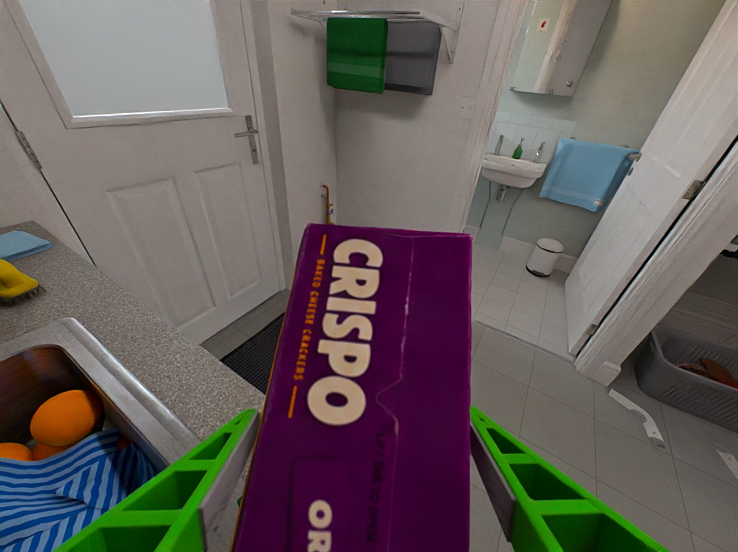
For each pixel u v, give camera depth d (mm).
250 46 1243
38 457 438
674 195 1211
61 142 875
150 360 471
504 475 72
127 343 495
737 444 1361
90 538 57
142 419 394
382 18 1106
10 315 524
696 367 1507
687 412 1477
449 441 80
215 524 69
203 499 65
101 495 395
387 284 96
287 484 78
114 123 956
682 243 1143
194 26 1059
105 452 439
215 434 86
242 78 1264
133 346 491
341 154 1807
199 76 1130
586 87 1918
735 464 1279
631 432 1369
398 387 86
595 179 2050
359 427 82
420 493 77
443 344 89
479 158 1423
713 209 1052
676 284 1220
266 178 1559
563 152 2071
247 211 1541
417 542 73
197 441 376
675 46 1649
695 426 1419
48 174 875
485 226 2698
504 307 2049
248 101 1323
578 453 1272
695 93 1354
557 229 2393
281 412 85
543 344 1787
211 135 1238
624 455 1280
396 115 1516
